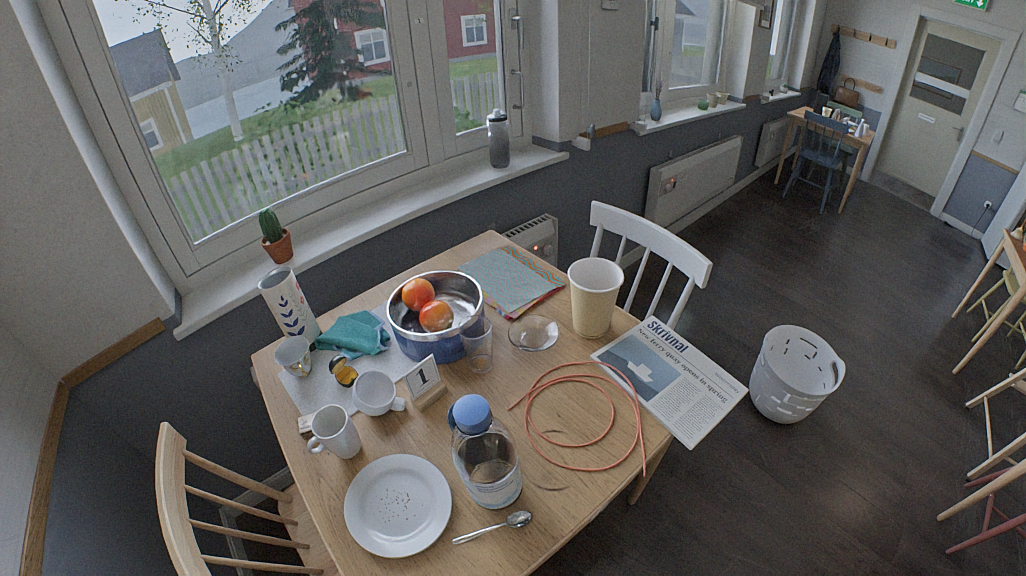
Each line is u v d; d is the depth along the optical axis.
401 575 0.499
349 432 0.612
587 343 0.853
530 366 0.812
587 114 1.450
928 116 2.643
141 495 0.706
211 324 0.865
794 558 1.011
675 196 2.096
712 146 2.214
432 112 1.184
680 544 1.126
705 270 0.889
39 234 0.454
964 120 2.341
